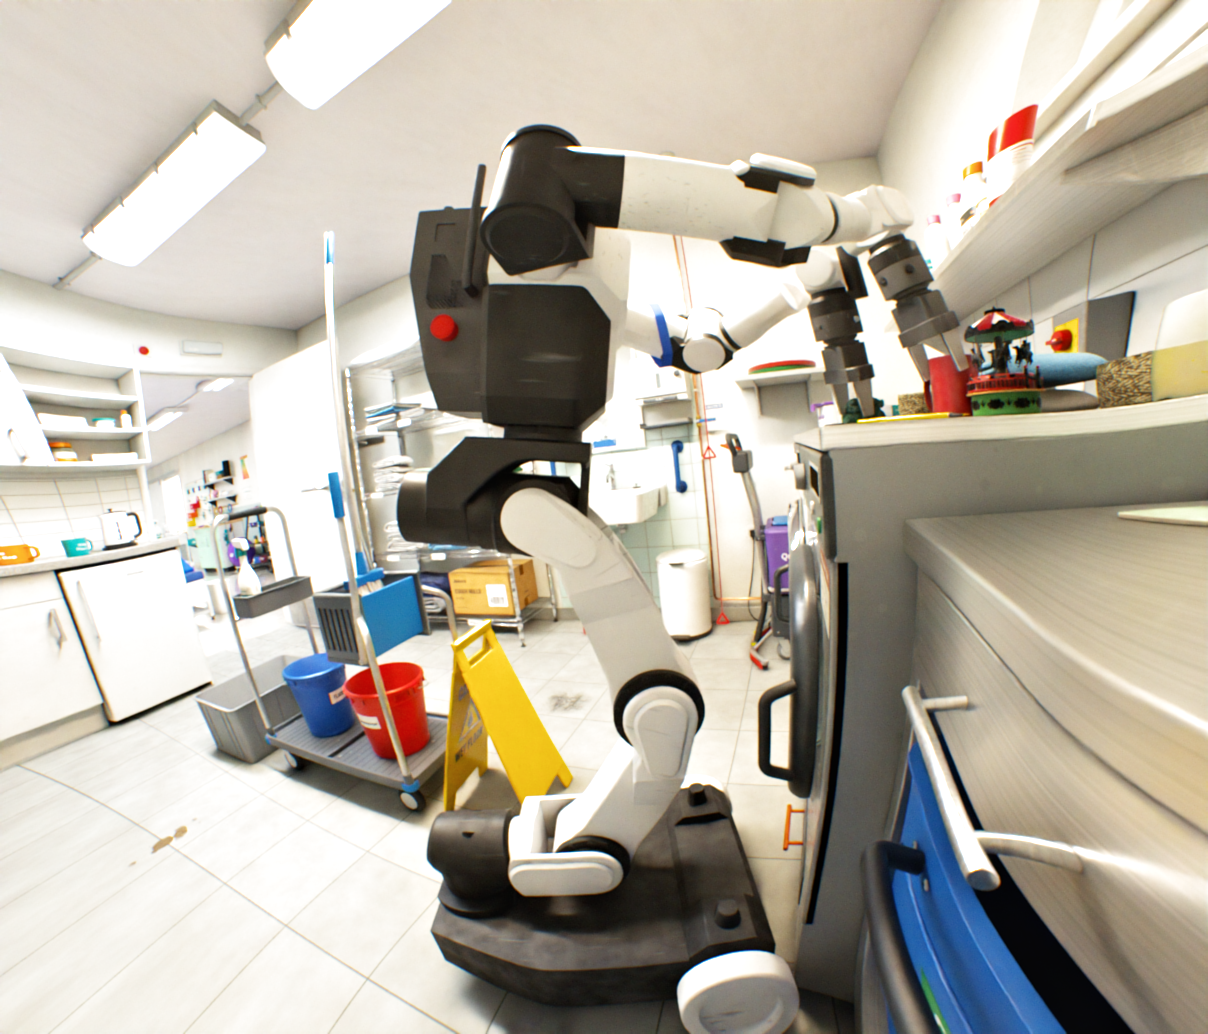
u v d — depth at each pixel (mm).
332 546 3159
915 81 1359
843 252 675
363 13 990
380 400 3304
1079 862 142
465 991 699
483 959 664
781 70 1371
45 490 1951
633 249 2478
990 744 213
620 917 731
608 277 555
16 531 1877
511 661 2477
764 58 1317
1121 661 127
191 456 7835
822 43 1272
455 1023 645
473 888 760
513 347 583
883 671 501
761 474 2476
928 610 370
